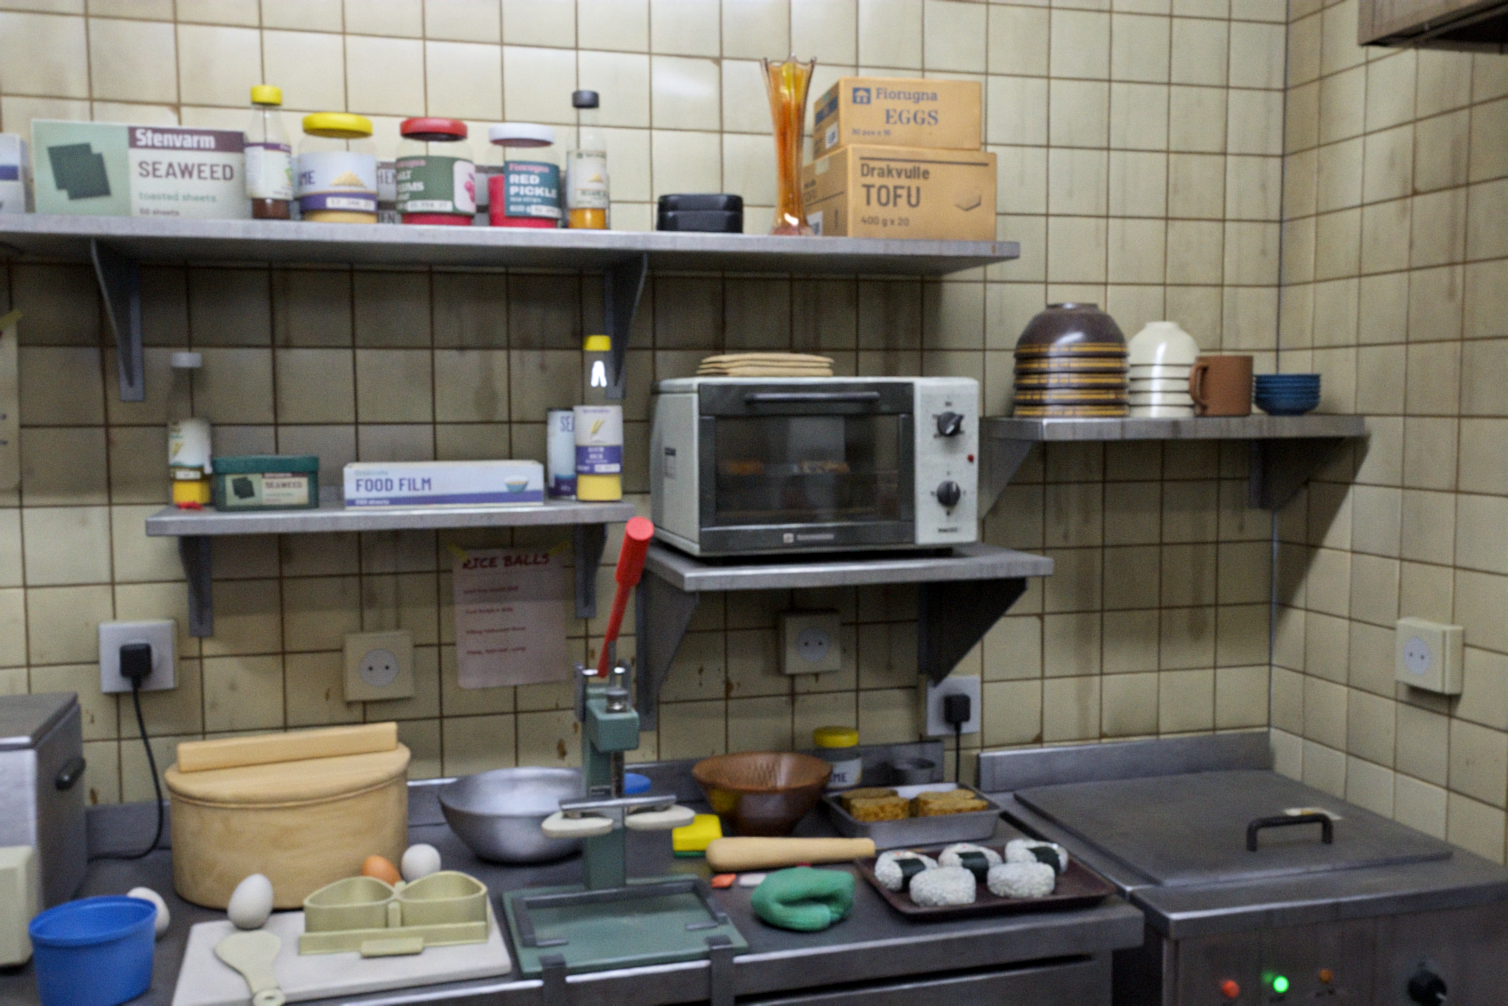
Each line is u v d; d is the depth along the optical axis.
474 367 1.899
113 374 1.781
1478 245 1.833
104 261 1.607
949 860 1.650
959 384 1.734
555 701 1.962
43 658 1.784
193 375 1.806
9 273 1.743
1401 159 1.963
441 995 1.367
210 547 1.827
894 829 1.784
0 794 1.451
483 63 1.874
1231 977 1.656
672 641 1.799
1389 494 1.999
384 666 1.861
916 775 2.001
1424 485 1.935
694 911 1.544
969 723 2.095
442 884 1.532
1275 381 2.025
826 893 1.526
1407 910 1.701
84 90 1.749
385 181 1.768
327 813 1.598
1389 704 2.012
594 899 1.572
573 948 1.443
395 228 1.609
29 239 1.563
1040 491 2.137
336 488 1.854
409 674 1.871
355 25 1.827
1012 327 2.106
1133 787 2.075
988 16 2.061
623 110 1.928
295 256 1.747
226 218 1.625
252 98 1.582
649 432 1.969
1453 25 1.471
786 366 1.751
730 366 1.727
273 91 1.583
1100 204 2.130
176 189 1.609
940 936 1.506
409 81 1.850
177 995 1.336
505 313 1.905
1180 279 2.175
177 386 1.802
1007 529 2.128
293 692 1.867
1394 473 1.989
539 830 1.697
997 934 1.523
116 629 1.771
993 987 1.560
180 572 1.819
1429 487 1.926
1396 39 1.524
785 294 2.008
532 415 1.924
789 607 2.045
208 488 1.763
